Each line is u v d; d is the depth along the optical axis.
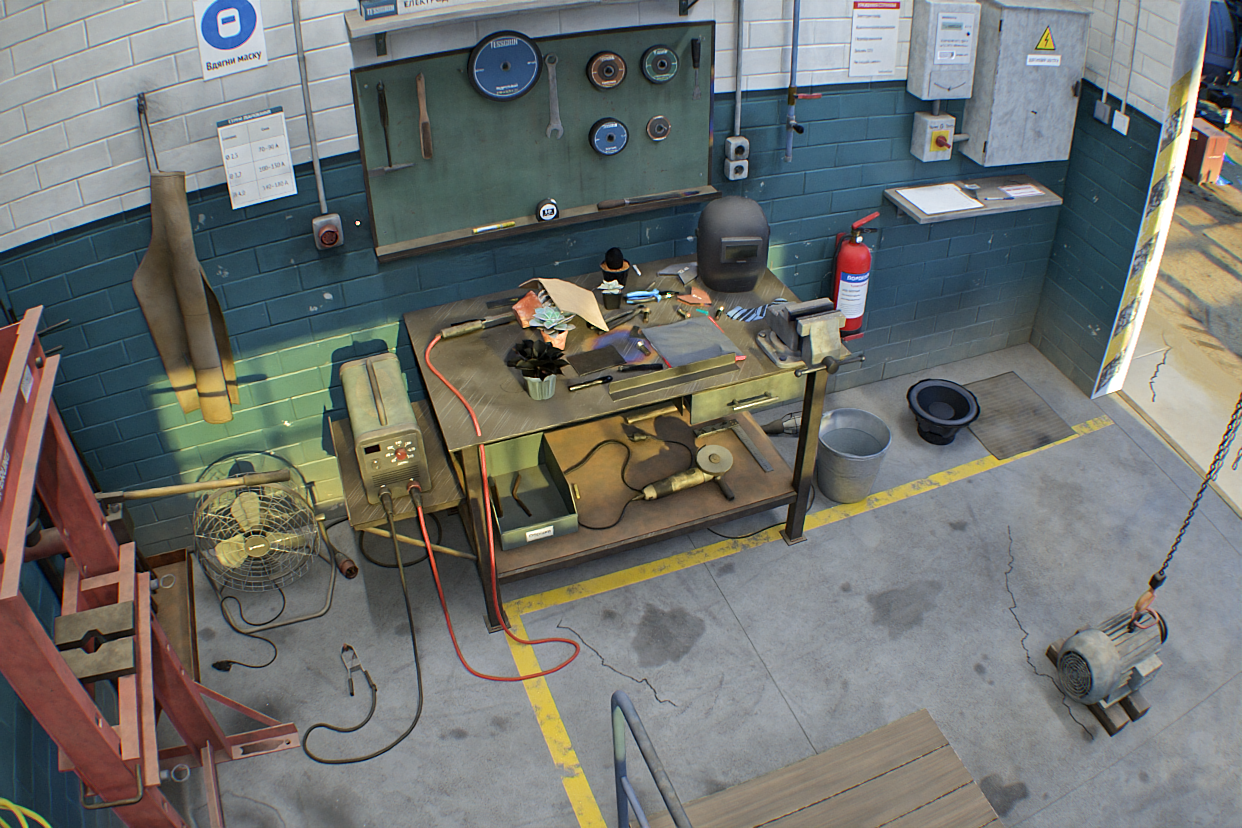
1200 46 2.923
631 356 2.844
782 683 2.916
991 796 2.519
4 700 1.793
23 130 2.182
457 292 3.125
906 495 3.573
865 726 2.767
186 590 3.207
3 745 1.695
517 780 2.654
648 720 2.822
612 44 2.735
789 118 3.097
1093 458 3.708
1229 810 2.303
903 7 3.001
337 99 2.562
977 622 3.064
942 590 3.188
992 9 2.996
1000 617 3.074
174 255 2.555
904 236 3.672
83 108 2.237
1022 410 3.964
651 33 2.753
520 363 2.658
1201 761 2.483
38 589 2.275
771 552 3.365
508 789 2.629
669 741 2.760
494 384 2.747
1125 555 3.258
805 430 3.078
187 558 3.255
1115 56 3.234
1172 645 2.890
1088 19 3.075
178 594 3.190
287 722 2.789
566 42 2.680
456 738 2.769
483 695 2.899
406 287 3.043
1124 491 3.539
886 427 3.477
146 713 1.839
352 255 2.898
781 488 3.268
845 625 3.090
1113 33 3.179
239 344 2.929
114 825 2.247
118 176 2.415
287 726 2.721
